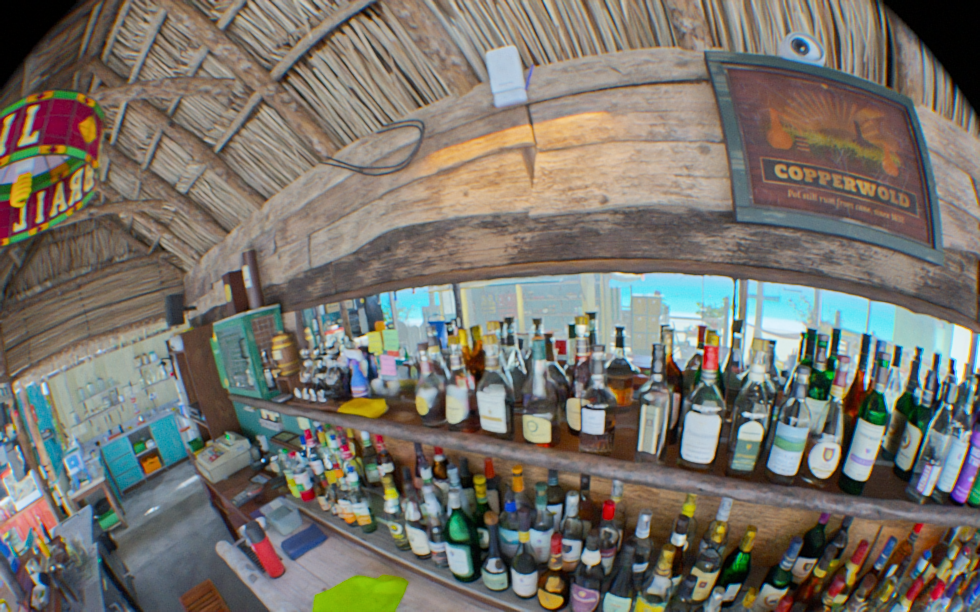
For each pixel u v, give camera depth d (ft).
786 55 0.882
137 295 6.998
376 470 5.100
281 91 2.624
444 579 3.666
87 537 4.574
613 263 2.546
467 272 3.261
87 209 3.094
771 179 1.530
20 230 0.683
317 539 4.570
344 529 4.580
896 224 1.004
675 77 1.611
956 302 0.872
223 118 3.085
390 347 4.198
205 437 9.471
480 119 2.653
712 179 1.918
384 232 3.683
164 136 3.174
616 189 2.349
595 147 2.298
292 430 6.516
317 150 3.534
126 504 11.057
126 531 9.176
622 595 2.604
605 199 2.430
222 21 1.377
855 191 1.141
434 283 3.491
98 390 11.257
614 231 2.584
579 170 2.442
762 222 1.682
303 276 4.886
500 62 2.011
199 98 2.672
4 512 4.084
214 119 3.172
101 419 11.554
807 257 1.787
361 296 4.127
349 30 2.046
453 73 2.315
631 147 2.146
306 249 4.522
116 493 10.705
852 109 0.770
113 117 2.220
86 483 7.981
